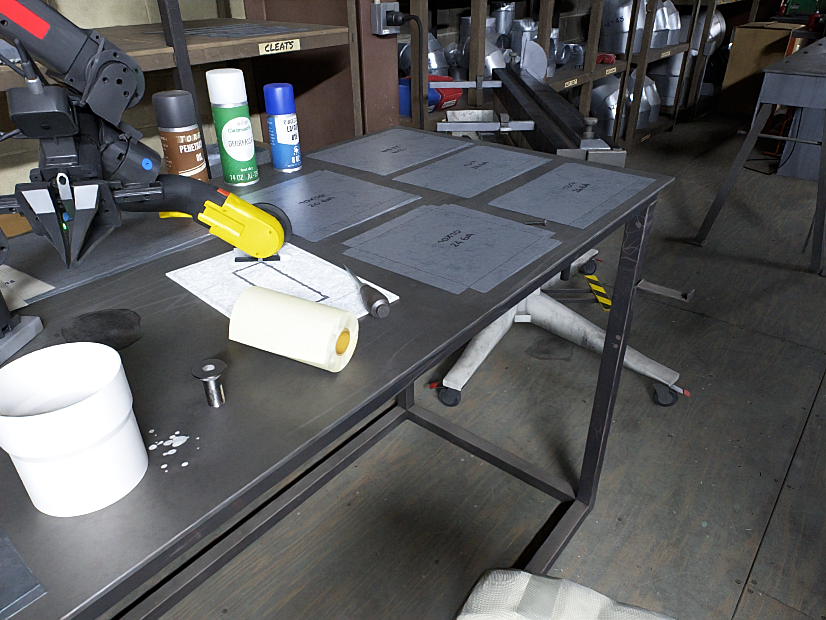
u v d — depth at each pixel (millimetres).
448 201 1041
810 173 3976
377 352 640
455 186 1106
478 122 1645
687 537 1531
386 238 900
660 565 1461
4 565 414
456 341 715
